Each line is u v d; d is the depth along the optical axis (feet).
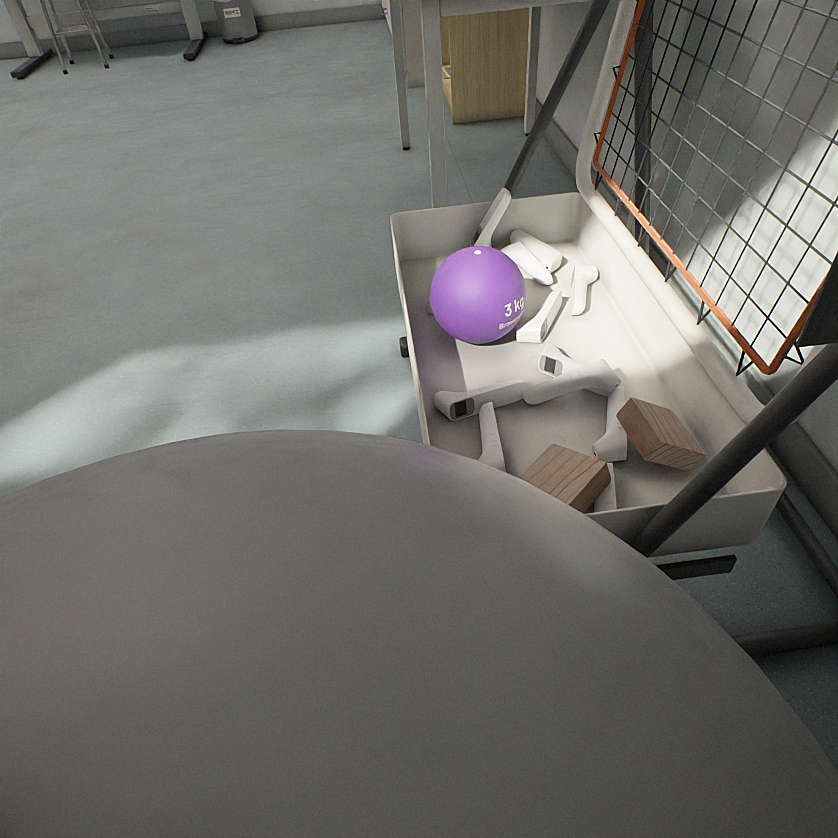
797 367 3.688
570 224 4.278
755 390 4.084
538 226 4.263
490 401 3.116
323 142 8.608
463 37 8.032
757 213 3.885
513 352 3.481
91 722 0.580
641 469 2.799
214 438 1.190
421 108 9.361
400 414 4.482
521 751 0.619
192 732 0.574
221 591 0.709
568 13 6.804
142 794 0.533
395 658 0.664
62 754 0.557
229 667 0.628
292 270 6.098
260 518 0.833
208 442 1.145
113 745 0.563
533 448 2.940
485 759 0.602
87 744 0.564
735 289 4.237
